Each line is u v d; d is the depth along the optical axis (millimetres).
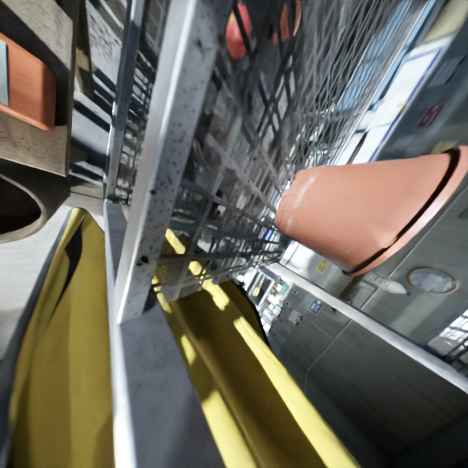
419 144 1423
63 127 161
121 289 75
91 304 175
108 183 282
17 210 337
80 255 200
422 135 1415
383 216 108
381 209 109
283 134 115
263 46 66
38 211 358
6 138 140
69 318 131
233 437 100
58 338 110
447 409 1195
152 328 82
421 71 1455
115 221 213
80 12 211
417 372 1315
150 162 55
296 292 2116
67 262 173
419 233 1376
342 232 133
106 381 128
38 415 72
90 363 126
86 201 654
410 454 1266
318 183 150
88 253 241
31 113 131
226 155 80
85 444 82
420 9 262
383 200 109
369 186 118
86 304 165
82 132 552
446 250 1263
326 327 1830
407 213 98
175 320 169
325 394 1763
